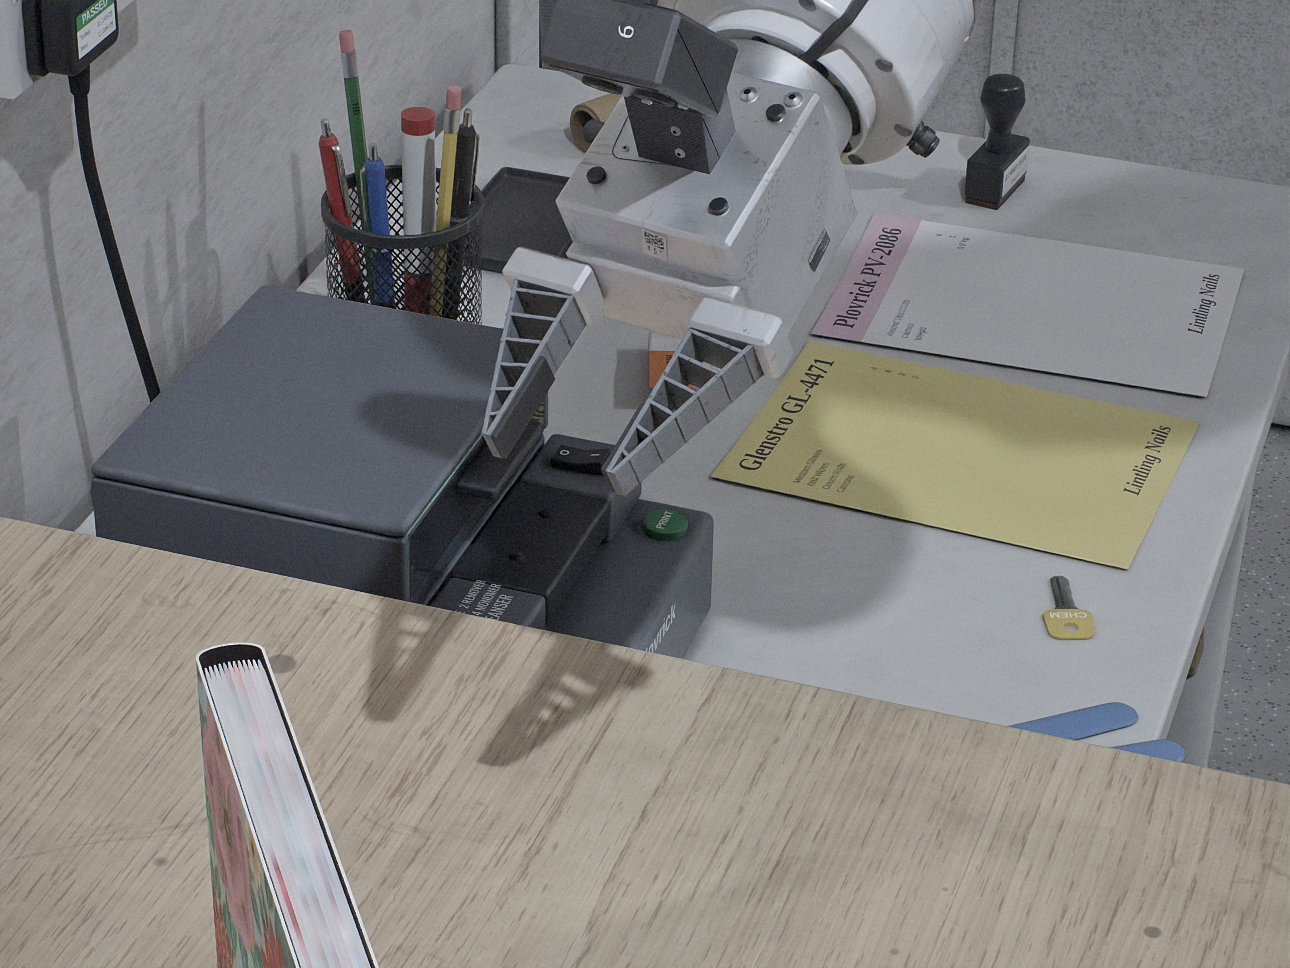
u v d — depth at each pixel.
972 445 1.585
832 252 1.011
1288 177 2.917
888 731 1.109
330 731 1.104
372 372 1.370
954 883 1.038
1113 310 1.708
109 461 1.304
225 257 1.669
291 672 1.133
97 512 1.312
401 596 1.281
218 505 1.289
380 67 1.830
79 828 1.055
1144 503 1.541
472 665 1.139
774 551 1.500
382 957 1.002
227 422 1.332
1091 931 1.018
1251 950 1.011
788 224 0.978
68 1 1.321
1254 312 1.709
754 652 1.429
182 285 1.623
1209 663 1.937
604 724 1.110
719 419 1.603
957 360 1.659
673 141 0.964
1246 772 2.588
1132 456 1.578
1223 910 1.028
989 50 2.951
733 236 0.950
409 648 1.147
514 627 1.160
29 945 1.004
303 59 1.719
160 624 1.158
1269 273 1.748
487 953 1.004
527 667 1.138
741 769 1.089
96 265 1.524
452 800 1.071
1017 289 1.726
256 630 1.156
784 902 1.028
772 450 1.577
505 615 1.300
